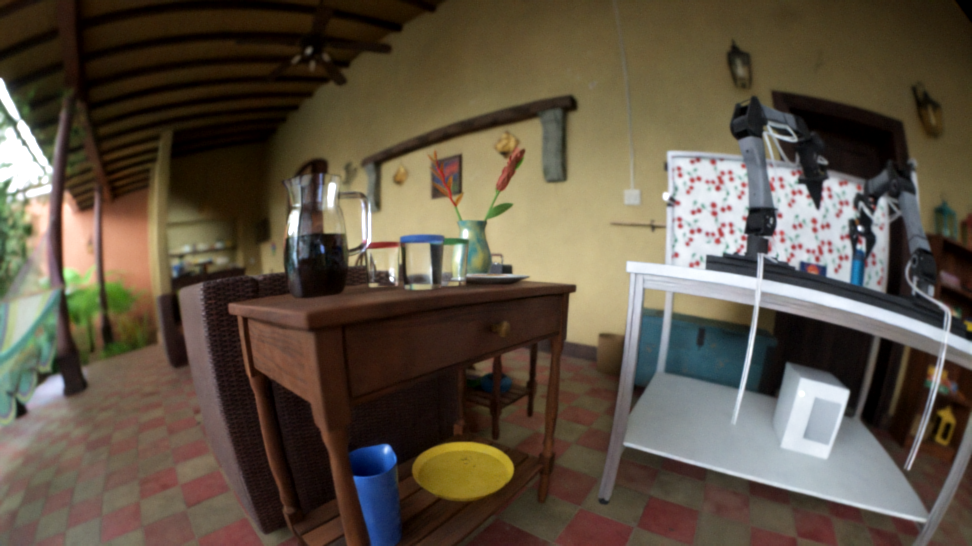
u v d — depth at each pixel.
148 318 6.028
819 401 0.770
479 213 3.061
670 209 1.210
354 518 0.470
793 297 0.574
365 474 0.744
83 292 2.872
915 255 0.330
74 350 1.856
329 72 2.253
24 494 0.609
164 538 0.757
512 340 0.707
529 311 0.739
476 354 0.620
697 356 1.709
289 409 0.855
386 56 3.161
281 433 0.858
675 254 1.544
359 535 0.481
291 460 0.886
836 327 1.642
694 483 1.128
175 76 2.068
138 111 2.246
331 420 0.408
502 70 2.412
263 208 6.410
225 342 0.680
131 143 2.901
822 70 0.825
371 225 4.087
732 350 1.565
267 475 0.826
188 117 3.233
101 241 3.496
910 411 0.961
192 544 0.771
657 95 1.755
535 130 2.459
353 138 3.921
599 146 2.191
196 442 1.363
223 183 5.645
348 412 0.427
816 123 1.157
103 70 1.075
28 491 0.640
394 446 1.201
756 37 1.039
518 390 1.669
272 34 2.194
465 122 2.700
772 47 1.002
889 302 0.397
